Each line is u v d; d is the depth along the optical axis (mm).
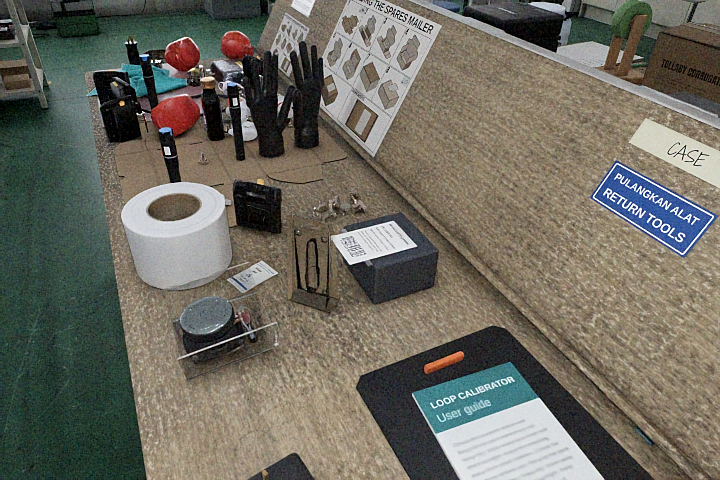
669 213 640
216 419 630
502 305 809
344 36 1337
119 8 5364
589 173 734
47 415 1541
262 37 1770
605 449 609
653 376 623
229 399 654
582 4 5875
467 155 925
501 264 826
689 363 595
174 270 792
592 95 752
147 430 615
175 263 784
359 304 802
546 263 763
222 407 644
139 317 765
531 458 591
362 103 1217
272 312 782
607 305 681
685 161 636
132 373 682
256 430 620
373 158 1137
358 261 766
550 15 1440
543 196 787
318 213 989
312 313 783
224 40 1686
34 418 1531
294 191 1070
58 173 2703
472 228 886
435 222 936
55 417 1536
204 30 5021
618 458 600
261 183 915
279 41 1652
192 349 702
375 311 790
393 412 642
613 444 615
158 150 1194
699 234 610
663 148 660
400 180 1059
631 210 678
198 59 1641
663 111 668
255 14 5516
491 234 852
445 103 994
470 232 888
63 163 2792
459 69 980
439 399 652
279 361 706
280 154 1189
